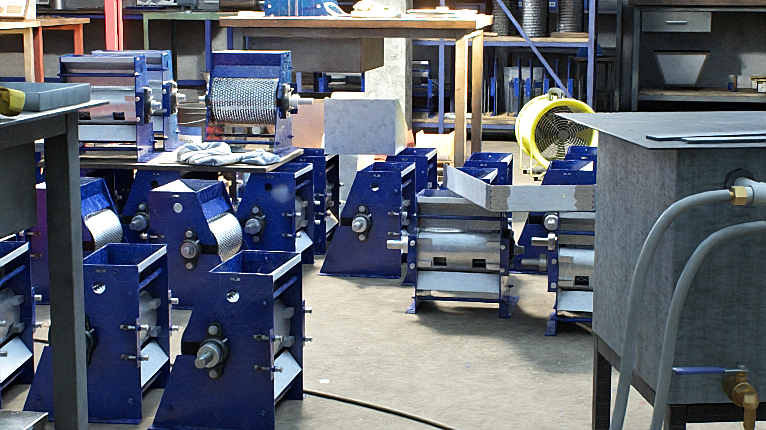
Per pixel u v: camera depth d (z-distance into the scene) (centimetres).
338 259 481.5
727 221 183.9
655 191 191.4
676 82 1050.8
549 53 1109.8
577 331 404.4
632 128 201.2
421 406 332.5
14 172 224.6
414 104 1137.4
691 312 185.5
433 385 349.8
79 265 237.8
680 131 197.3
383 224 476.1
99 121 482.7
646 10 1021.2
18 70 1199.0
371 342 391.4
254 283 307.2
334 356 376.7
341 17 603.2
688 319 185.6
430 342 391.6
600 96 1062.7
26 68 782.7
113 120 482.1
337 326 409.5
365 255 479.2
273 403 310.9
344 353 379.7
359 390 345.4
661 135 187.5
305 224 494.0
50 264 235.8
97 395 321.3
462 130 591.2
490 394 342.3
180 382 314.4
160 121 513.1
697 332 186.1
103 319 318.1
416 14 588.0
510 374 359.6
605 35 1099.2
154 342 343.5
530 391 344.9
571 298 398.4
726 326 186.3
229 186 547.2
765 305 186.4
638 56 1027.4
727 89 1061.0
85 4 1177.7
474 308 432.5
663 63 1044.5
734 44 1081.5
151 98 488.2
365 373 360.4
